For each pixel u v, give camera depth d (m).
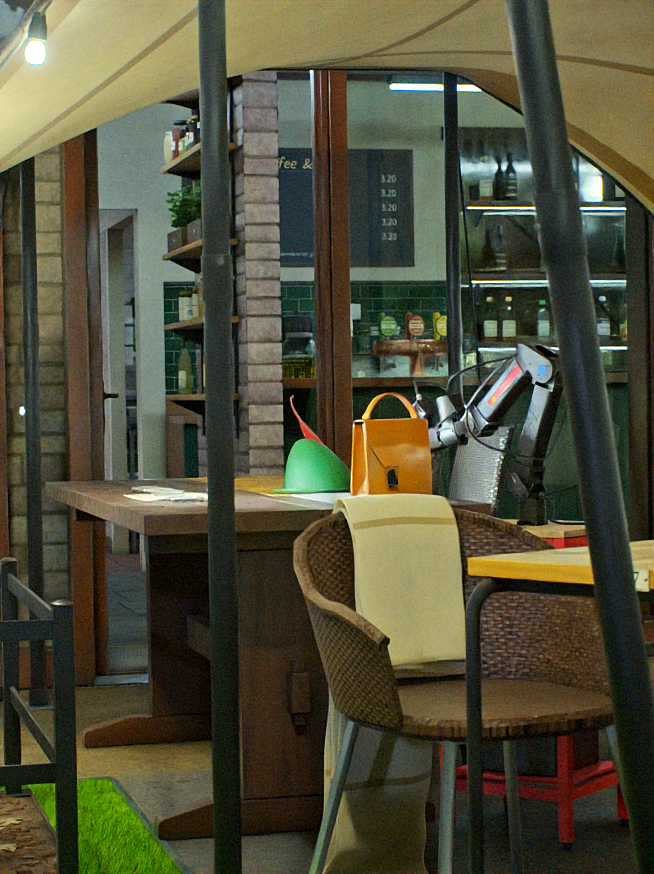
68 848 4.042
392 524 4.008
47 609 4.268
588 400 2.439
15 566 5.141
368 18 5.502
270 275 8.911
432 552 4.042
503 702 3.743
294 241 12.021
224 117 3.611
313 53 5.927
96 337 7.343
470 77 6.932
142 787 5.298
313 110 7.450
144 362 11.818
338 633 3.672
